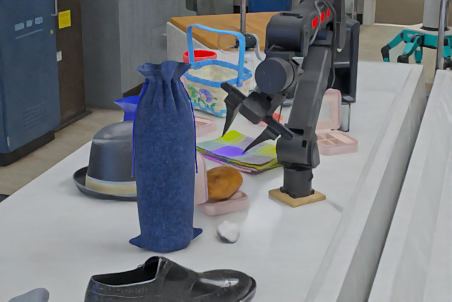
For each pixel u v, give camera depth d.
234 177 1.693
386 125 2.088
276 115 2.280
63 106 5.088
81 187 1.782
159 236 1.516
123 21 5.311
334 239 1.526
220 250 1.545
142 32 5.591
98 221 1.664
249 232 1.621
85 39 5.376
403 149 2.037
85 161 1.991
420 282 1.397
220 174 1.681
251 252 1.539
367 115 2.371
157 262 1.296
